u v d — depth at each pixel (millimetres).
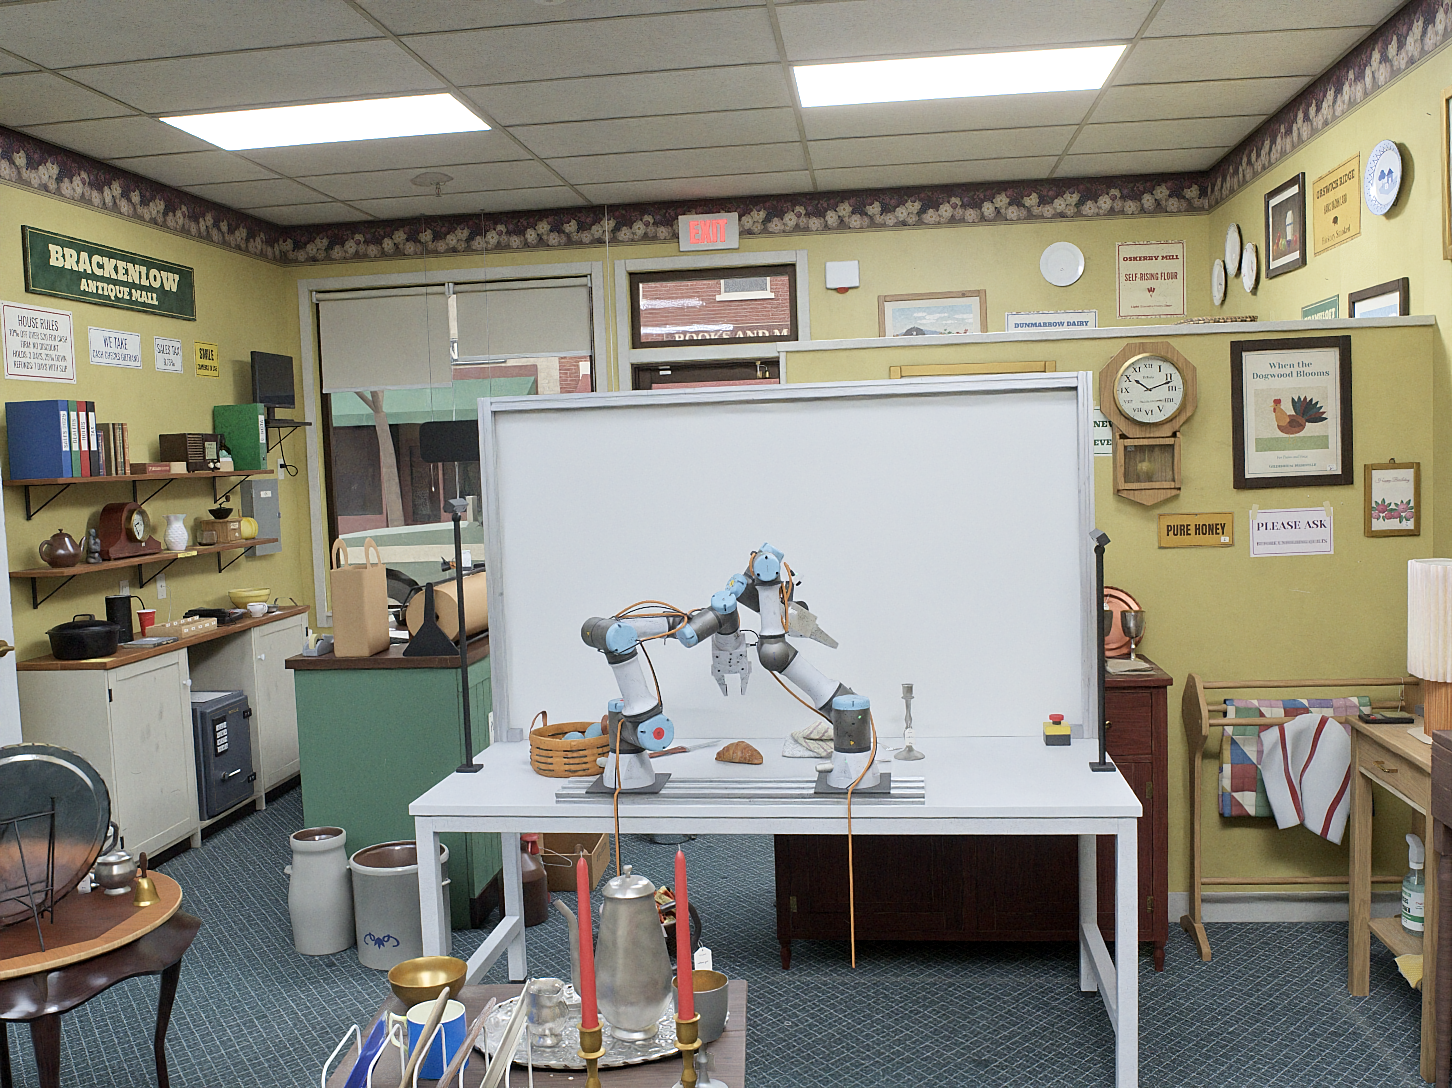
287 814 6025
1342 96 4728
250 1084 3364
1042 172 6670
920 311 6941
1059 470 3664
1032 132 5793
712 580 3829
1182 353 4133
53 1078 2682
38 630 5105
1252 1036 3421
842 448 3746
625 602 3871
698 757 3633
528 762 3646
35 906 2868
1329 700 4069
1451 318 3893
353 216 7165
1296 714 4060
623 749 3191
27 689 4928
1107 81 4938
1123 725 3820
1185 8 4147
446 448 7220
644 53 4454
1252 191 5925
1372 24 4344
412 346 7355
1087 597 3651
